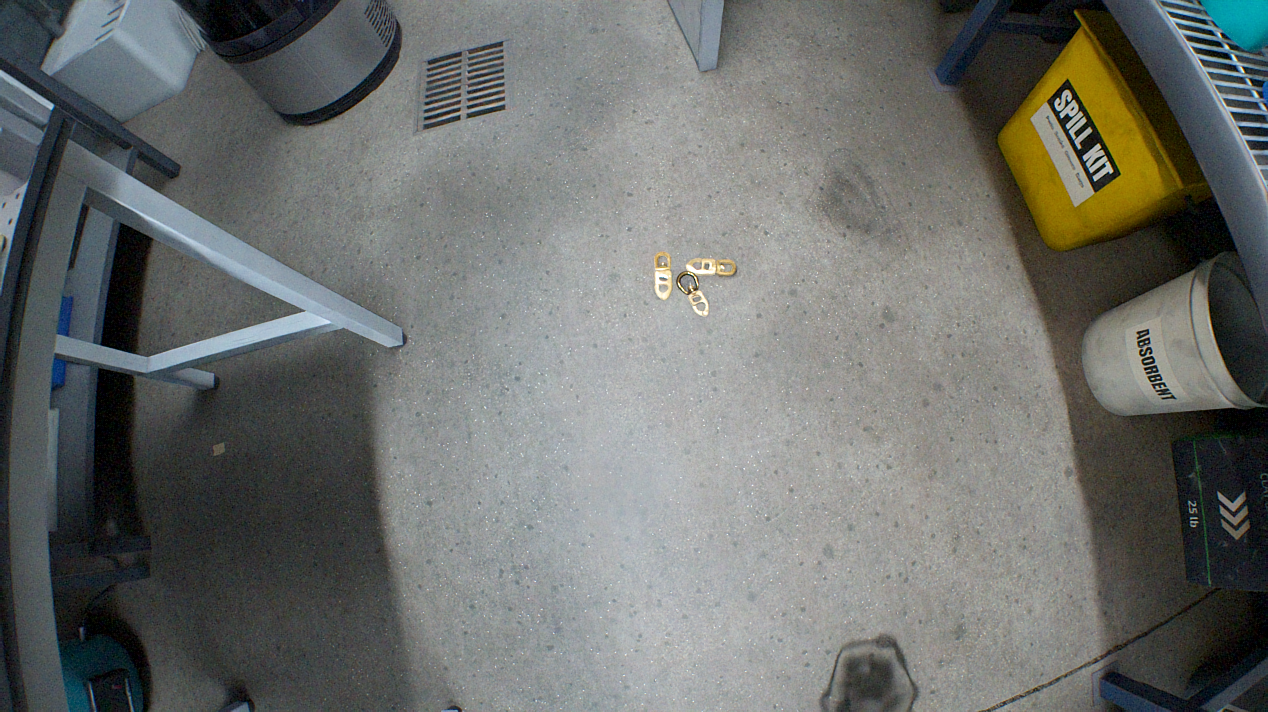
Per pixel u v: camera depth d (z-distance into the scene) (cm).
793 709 80.4
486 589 87.0
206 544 88.8
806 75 110.9
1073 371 93.0
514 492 91.1
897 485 89.4
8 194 23.0
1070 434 89.9
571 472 91.8
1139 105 62.2
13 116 21.4
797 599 85.3
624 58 113.1
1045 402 91.7
